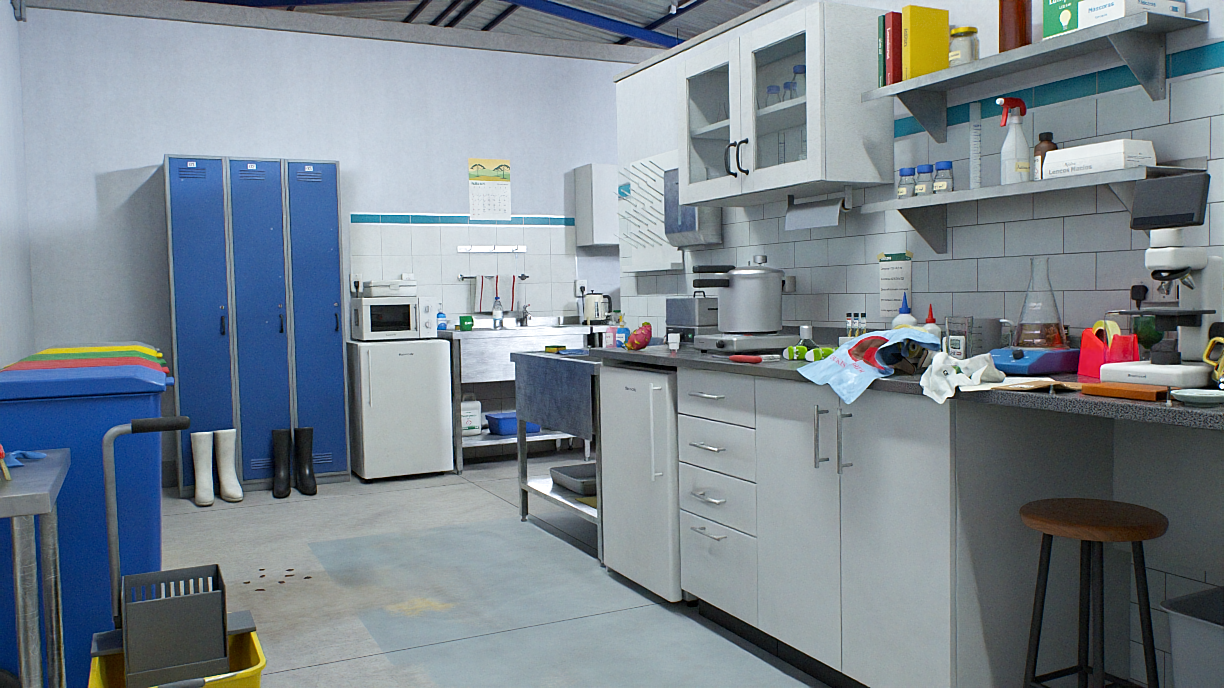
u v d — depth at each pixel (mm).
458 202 6606
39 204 5525
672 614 3372
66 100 5564
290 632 3270
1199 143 2276
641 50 7127
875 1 3240
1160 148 2363
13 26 5214
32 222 5514
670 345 3396
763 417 2845
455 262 6613
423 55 6461
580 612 3414
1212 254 2260
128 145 5713
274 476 5742
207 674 2203
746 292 3316
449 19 14035
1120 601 2468
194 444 5412
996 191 2542
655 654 3003
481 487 5677
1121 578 2466
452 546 4352
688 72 3759
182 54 5821
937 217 2994
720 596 3103
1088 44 2430
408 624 3326
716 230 4120
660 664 2921
